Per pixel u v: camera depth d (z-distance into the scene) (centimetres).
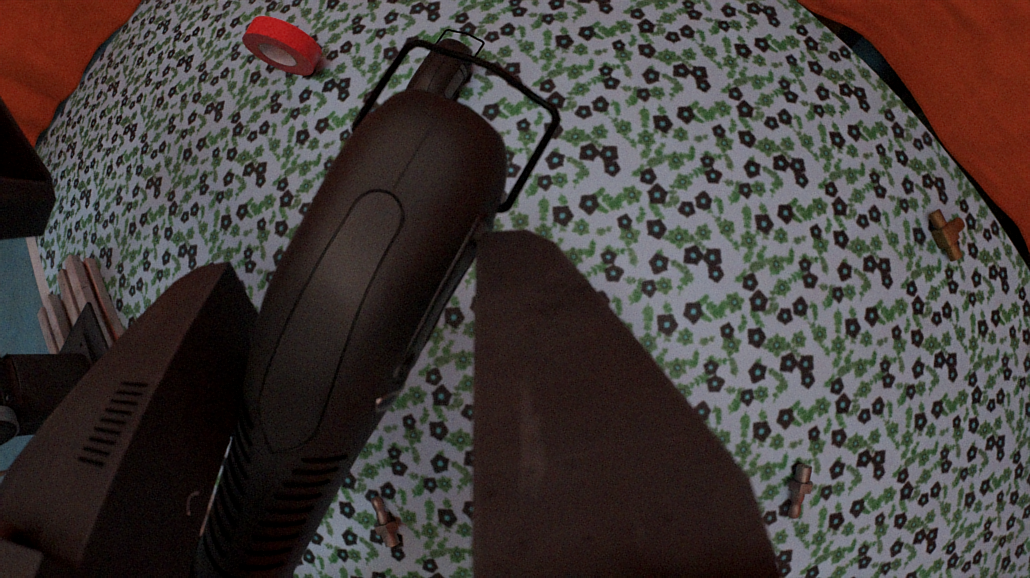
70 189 44.2
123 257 40.9
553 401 6.0
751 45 33.5
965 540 25.8
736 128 33.0
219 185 39.4
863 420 29.2
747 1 34.0
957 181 29.5
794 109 32.5
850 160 31.3
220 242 38.7
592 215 34.0
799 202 31.7
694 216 32.9
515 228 34.7
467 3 37.6
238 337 9.4
